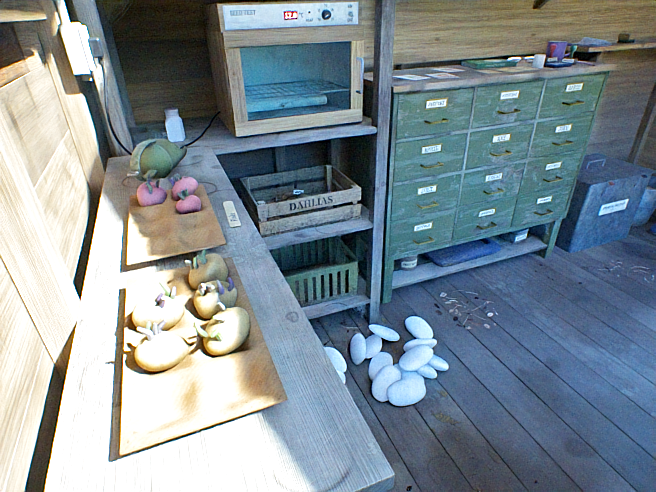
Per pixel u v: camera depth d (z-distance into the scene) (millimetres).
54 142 785
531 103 1702
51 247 487
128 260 604
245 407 374
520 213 1991
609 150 2642
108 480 340
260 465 347
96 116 1387
